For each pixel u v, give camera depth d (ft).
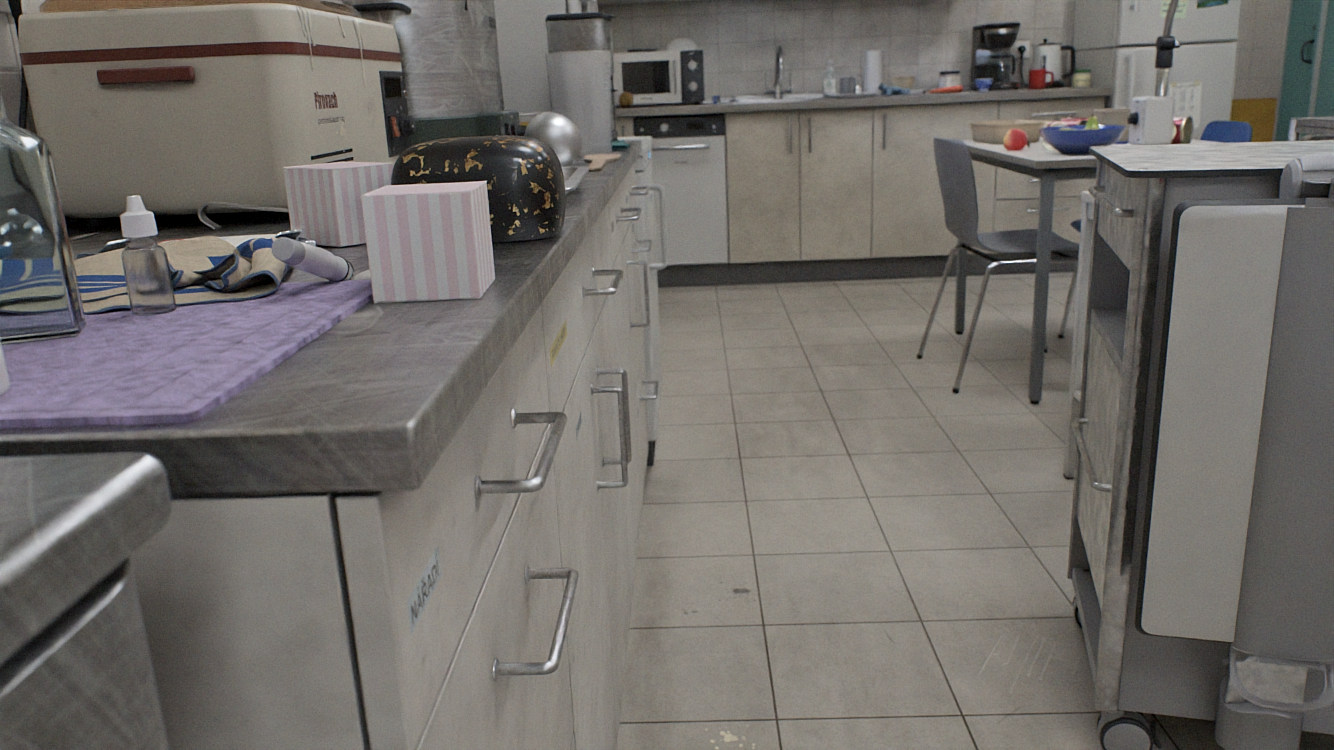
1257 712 4.473
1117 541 4.656
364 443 1.331
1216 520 4.207
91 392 1.487
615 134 7.535
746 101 17.378
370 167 2.949
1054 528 7.520
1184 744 5.076
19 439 1.345
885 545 7.371
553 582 2.925
